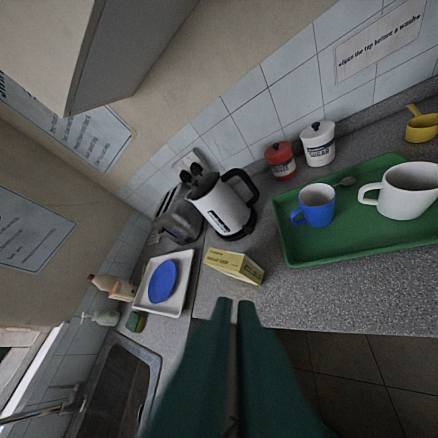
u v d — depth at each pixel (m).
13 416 0.323
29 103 0.462
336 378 0.623
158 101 0.452
